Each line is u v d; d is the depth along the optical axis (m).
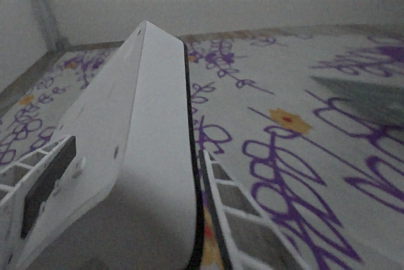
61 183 0.113
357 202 0.311
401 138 0.374
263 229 0.068
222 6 0.707
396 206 0.315
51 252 0.100
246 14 0.694
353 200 0.312
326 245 0.284
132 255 0.082
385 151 0.357
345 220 0.299
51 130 0.469
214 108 0.428
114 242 0.083
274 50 0.569
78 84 0.612
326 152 0.347
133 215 0.072
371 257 0.284
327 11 0.642
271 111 0.403
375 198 0.317
